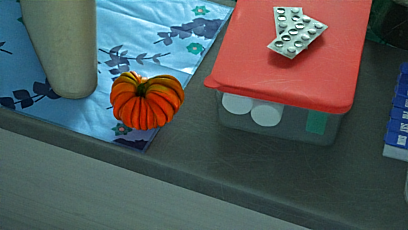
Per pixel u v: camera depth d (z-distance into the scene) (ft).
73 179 6.144
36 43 4.624
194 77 4.566
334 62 4.252
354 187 4.110
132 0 4.968
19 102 4.372
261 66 4.206
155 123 4.220
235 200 4.133
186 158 4.180
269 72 4.180
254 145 4.260
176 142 4.247
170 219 6.048
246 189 4.076
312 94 4.087
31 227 6.727
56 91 4.435
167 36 4.771
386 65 4.706
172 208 5.961
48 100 4.392
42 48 4.419
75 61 4.249
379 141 4.320
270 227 5.726
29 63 4.569
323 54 4.288
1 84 4.453
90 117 4.326
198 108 4.413
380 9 4.737
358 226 3.965
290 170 4.162
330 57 4.276
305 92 4.099
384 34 4.792
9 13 4.836
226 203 5.727
